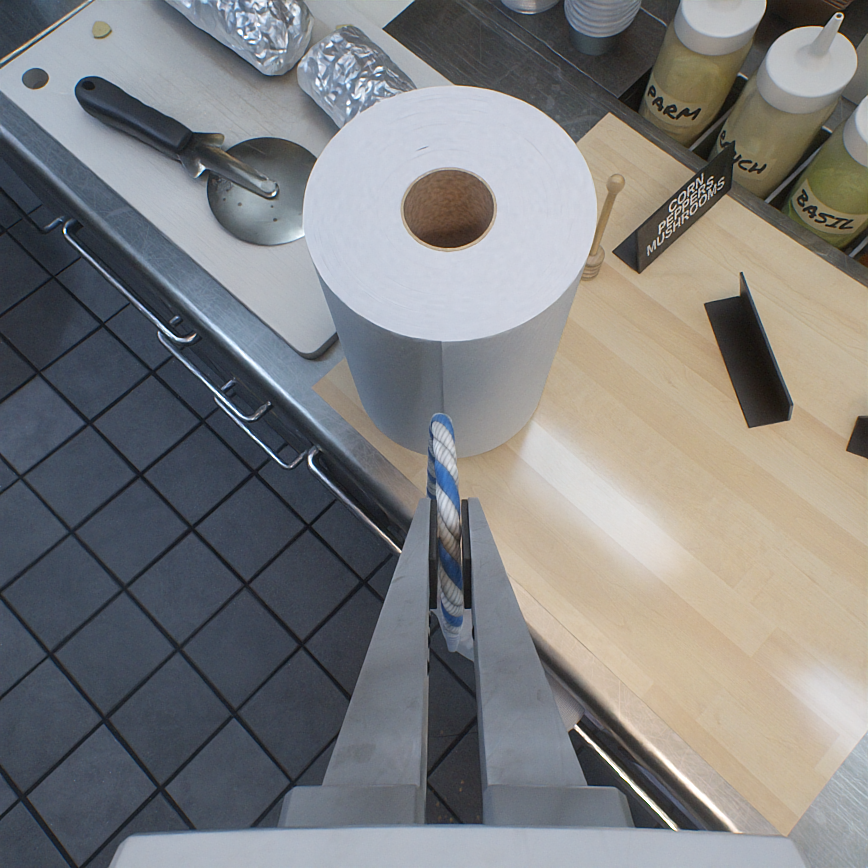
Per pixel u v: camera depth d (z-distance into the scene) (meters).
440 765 1.250
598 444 0.540
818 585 0.505
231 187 0.598
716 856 0.095
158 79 0.641
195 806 1.245
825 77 0.538
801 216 0.597
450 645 0.402
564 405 0.551
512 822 0.113
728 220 0.596
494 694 0.142
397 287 0.356
